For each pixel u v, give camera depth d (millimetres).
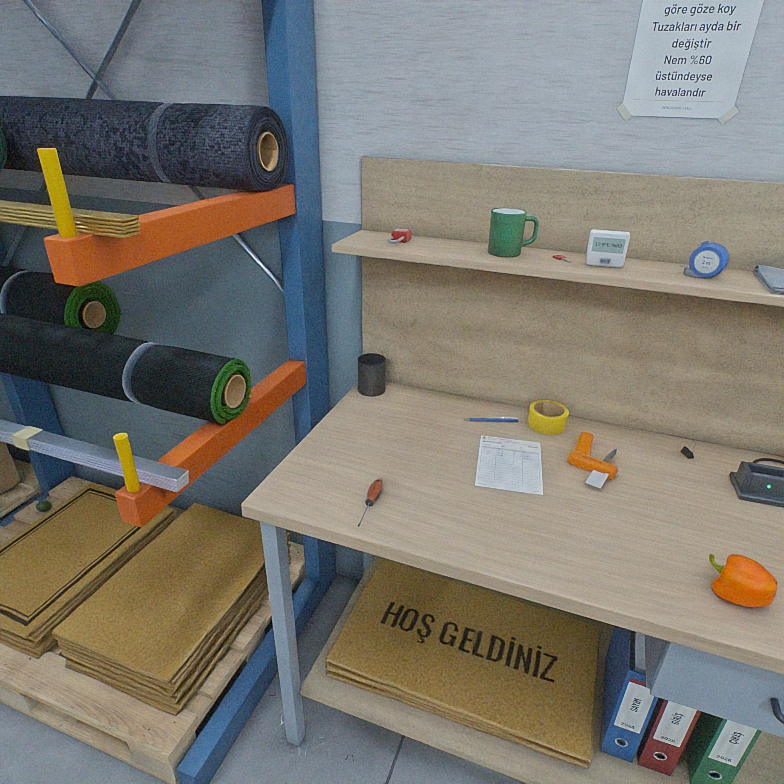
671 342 1320
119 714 1511
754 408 1321
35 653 1654
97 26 1495
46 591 1724
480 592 1738
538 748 1356
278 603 1308
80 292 1560
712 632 897
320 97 1372
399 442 1365
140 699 1541
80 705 1531
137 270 1829
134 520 1061
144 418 2150
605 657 1610
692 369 1331
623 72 1137
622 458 1327
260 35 1357
